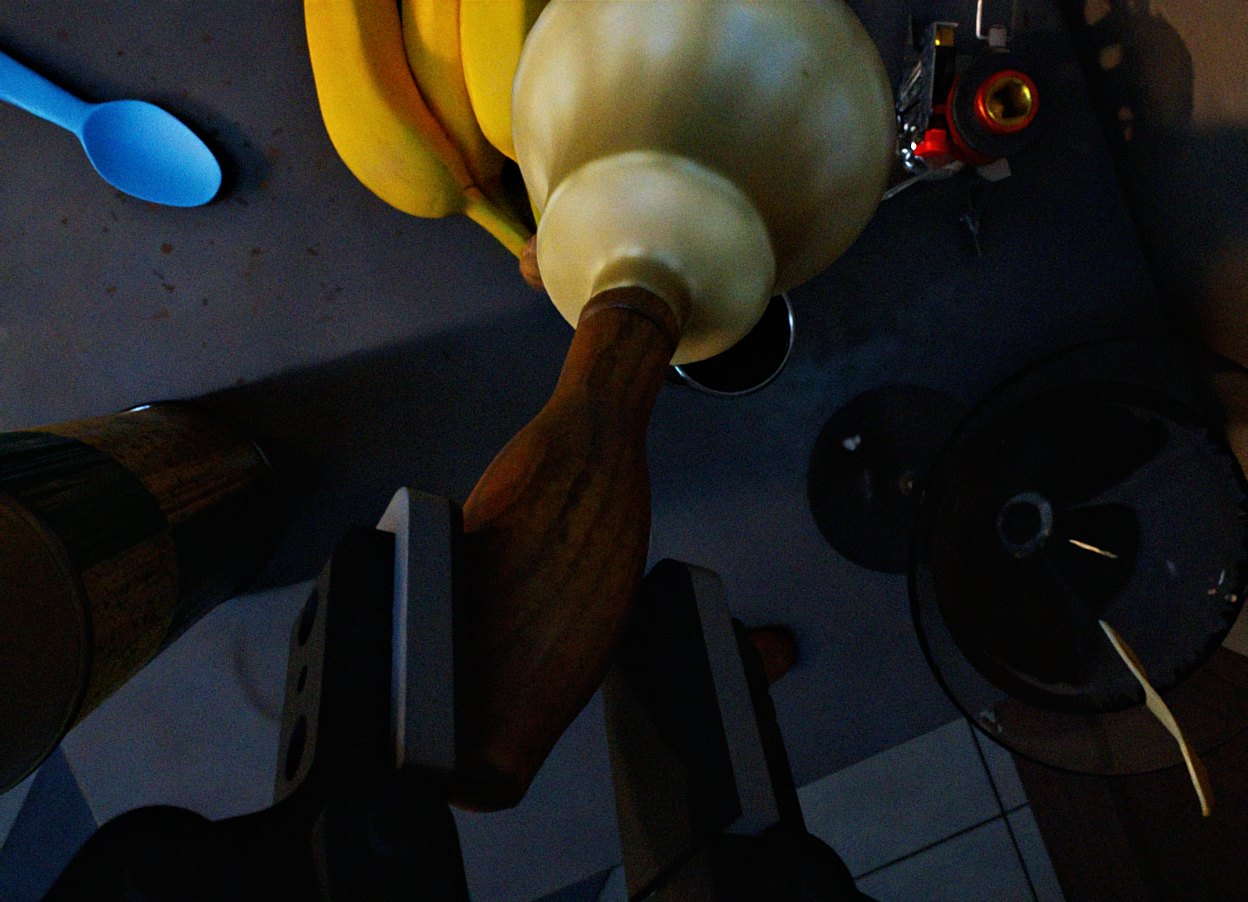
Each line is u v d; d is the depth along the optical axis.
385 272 0.432
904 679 0.467
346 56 0.385
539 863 0.461
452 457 0.441
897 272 0.449
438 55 0.395
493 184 0.412
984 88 0.364
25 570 0.226
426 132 0.383
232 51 0.419
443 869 0.092
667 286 0.180
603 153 0.186
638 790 0.131
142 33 0.415
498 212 0.400
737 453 0.451
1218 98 0.393
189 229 0.424
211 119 0.420
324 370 0.434
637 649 0.141
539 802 0.459
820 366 0.450
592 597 0.127
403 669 0.106
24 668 0.218
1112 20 0.434
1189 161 0.423
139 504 0.297
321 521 0.439
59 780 0.944
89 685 0.254
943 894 1.040
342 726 0.103
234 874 0.083
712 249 0.185
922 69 0.388
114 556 0.268
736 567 0.456
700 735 0.123
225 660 0.442
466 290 0.435
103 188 0.420
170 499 0.320
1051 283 0.455
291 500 0.438
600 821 0.462
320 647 0.109
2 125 0.414
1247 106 0.381
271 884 0.089
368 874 0.089
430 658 0.108
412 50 0.400
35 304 0.422
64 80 0.415
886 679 0.466
